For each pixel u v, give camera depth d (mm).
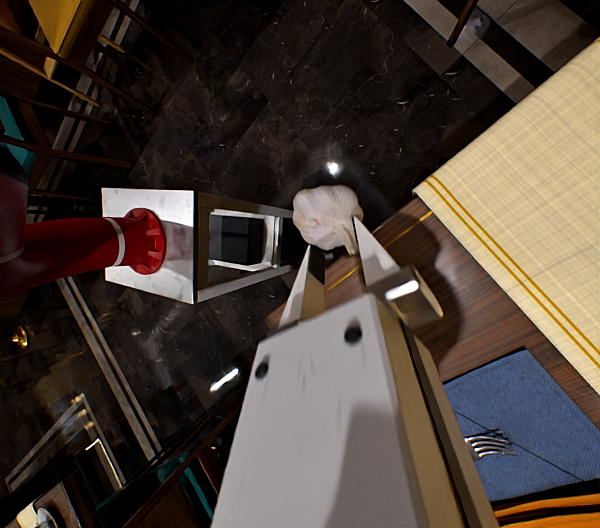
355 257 315
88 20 986
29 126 1253
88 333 2057
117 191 684
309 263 157
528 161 237
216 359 1487
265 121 1191
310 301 134
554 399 246
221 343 1457
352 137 1033
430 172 931
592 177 221
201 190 1400
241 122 1246
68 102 1834
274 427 64
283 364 78
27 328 2530
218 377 1496
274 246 998
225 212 1067
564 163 227
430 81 902
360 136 1020
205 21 1272
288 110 1137
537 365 247
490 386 267
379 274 102
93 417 2165
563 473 250
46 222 469
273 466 57
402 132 956
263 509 51
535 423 255
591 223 224
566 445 246
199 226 602
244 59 1203
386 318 73
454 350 280
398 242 292
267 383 77
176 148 1444
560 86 220
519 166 240
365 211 1042
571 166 225
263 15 1140
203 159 1371
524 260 245
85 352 2108
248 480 58
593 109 216
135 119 1561
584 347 234
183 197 585
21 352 2652
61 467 2083
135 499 1172
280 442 60
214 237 974
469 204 259
